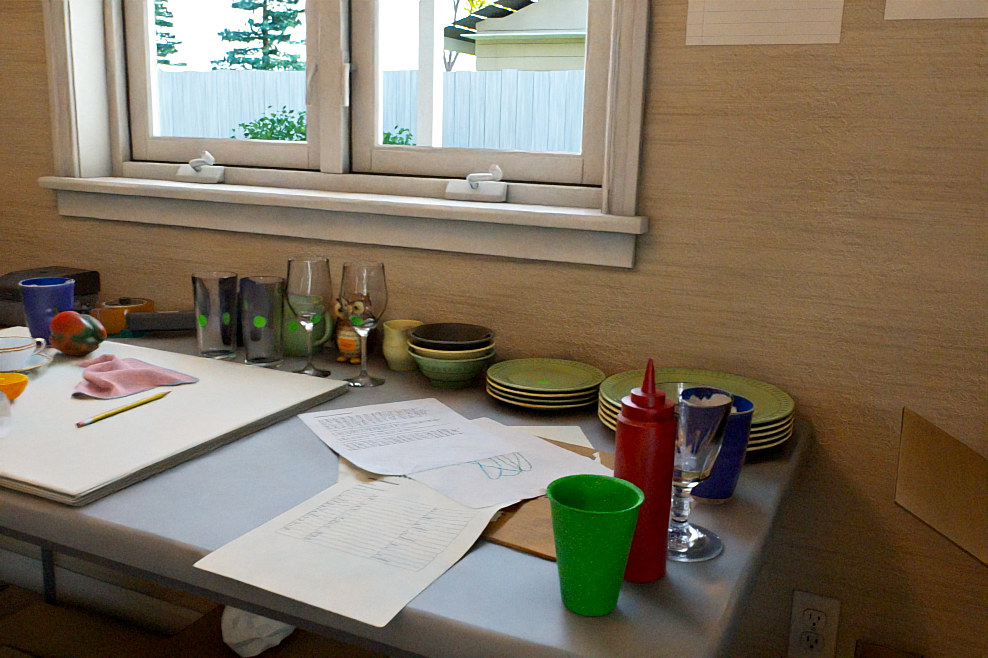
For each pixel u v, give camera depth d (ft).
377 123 5.669
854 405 4.349
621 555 2.507
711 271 4.530
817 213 4.267
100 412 4.039
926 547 4.322
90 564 6.996
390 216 5.229
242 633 3.975
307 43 5.753
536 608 2.587
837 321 4.314
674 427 2.682
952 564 4.285
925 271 4.112
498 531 3.041
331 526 3.069
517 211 4.781
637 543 2.718
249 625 3.997
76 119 6.220
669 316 4.664
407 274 5.299
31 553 7.288
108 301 5.881
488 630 2.468
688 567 2.860
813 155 4.229
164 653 4.046
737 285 4.487
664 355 4.713
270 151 6.026
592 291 4.822
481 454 3.761
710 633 2.483
